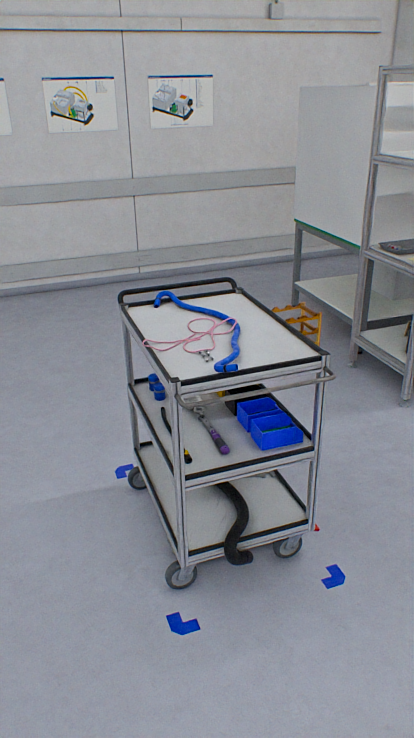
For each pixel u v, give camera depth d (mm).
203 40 4970
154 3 4727
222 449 2027
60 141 4923
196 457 2024
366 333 3749
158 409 2330
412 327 3160
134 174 5247
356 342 3717
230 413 2290
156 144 5202
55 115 4823
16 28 4436
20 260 5225
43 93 4729
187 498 2347
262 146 5543
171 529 2159
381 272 4398
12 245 5147
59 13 4534
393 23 5471
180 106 5130
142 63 4884
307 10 5156
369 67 5573
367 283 3792
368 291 3822
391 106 3303
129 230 5448
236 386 1811
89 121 4930
